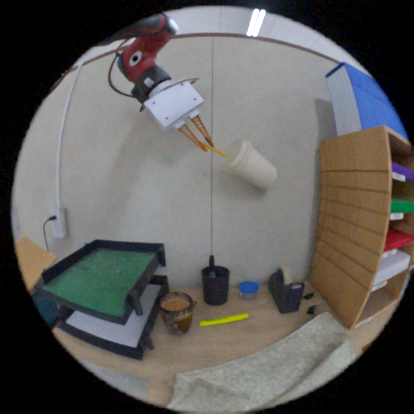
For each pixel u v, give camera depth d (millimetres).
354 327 293
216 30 1395
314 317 354
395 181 372
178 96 372
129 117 519
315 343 289
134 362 249
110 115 514
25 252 347
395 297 308
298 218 586
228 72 502
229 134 540
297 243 600
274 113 530
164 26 208
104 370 196
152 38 251
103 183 552
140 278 339
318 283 513
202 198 569
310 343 294
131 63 298
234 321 420
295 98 520
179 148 543
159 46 287
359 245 339
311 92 514
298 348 289
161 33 226
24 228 566
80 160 534
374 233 285
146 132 531
